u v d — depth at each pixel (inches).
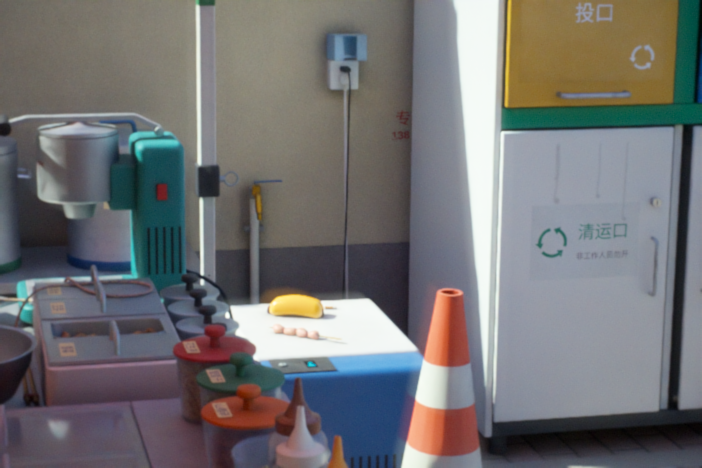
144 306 95.10
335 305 165.26
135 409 82.24
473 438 123.02
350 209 195.93
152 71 186.92
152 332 92.22
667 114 167.61
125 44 185.57
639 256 169.59
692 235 170.48
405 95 194.51
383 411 145.08
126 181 105.67
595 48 163.49
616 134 166.09
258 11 188.29
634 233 168.87
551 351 169.56
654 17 164.25
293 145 192.62
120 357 85.08
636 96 165.63
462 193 174.77
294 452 57.53
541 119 164.54
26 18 182.42
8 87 183.57
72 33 183.94
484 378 169.78
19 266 176.77
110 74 185.89
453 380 121.46
